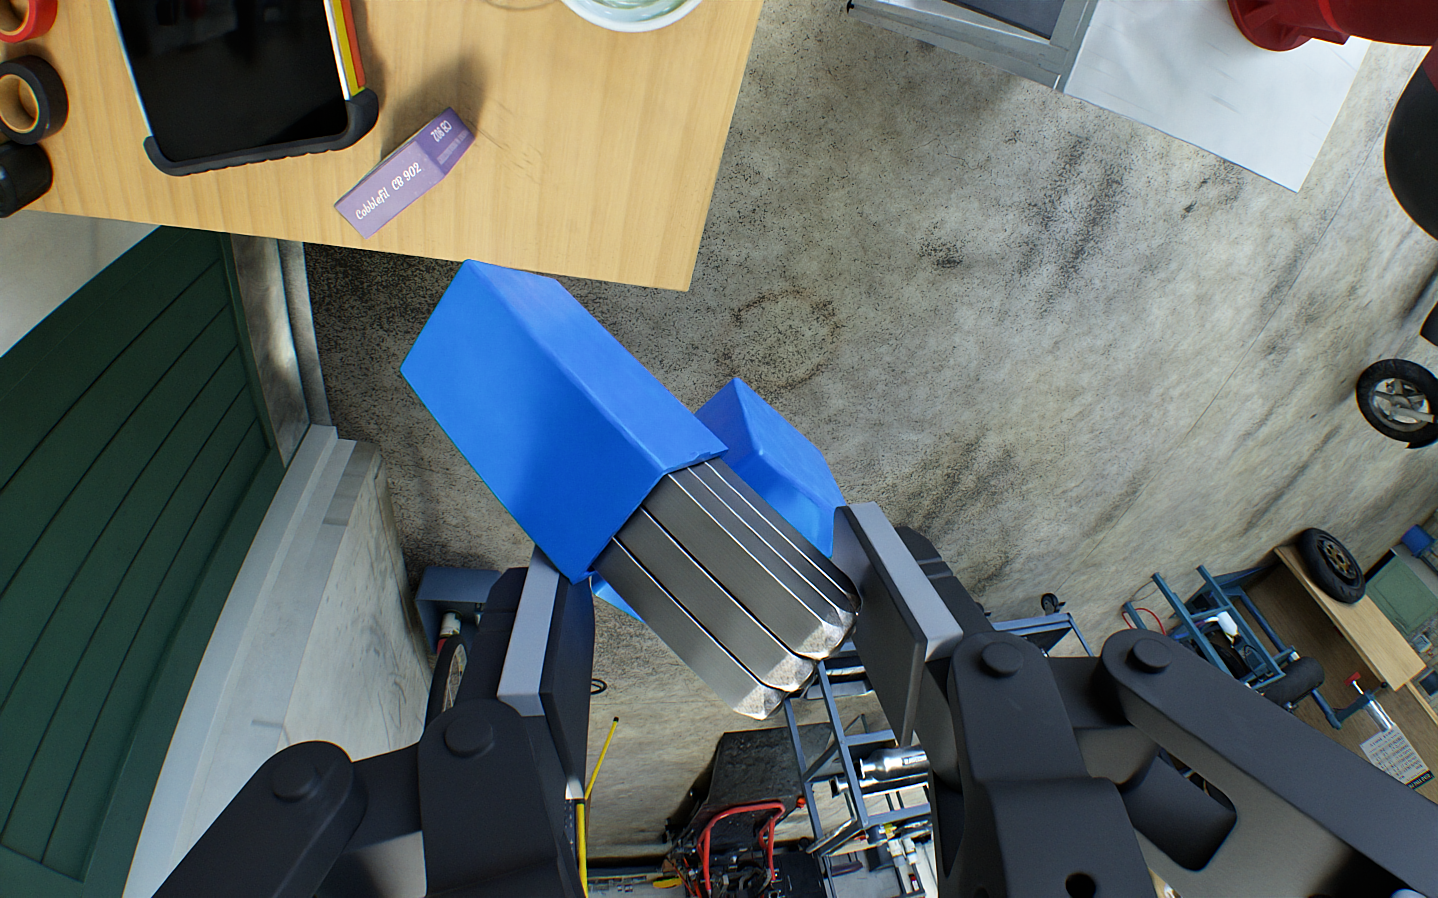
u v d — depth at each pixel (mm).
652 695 2451
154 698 629
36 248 318
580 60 319
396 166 264
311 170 313
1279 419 2323
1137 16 477
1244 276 1712
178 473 760
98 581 551
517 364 87
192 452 801
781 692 79
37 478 453
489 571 1735
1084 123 1288
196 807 617
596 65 323
